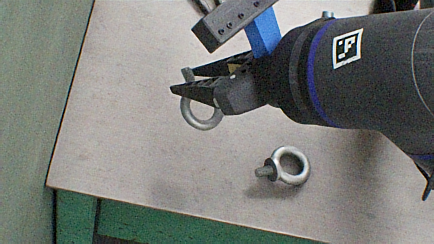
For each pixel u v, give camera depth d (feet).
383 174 3.285
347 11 3.676
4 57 1.712
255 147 3.238
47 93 2.572
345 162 3.280
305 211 3.138
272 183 3.172
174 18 3.478
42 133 2.659
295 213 3.126
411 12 2.075
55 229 3.980
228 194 3.114
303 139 3.297
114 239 5.268
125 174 3.076
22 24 1.846
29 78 2.127
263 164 3.206
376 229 3.155
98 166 3.072
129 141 3.148
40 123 2.553
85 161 3.072
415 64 1.952
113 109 3.205
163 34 3.426
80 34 3.221
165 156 3.145
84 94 3.214
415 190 3.275
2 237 2.225
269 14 2.459
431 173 2.228
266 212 3.105
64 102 3.159
